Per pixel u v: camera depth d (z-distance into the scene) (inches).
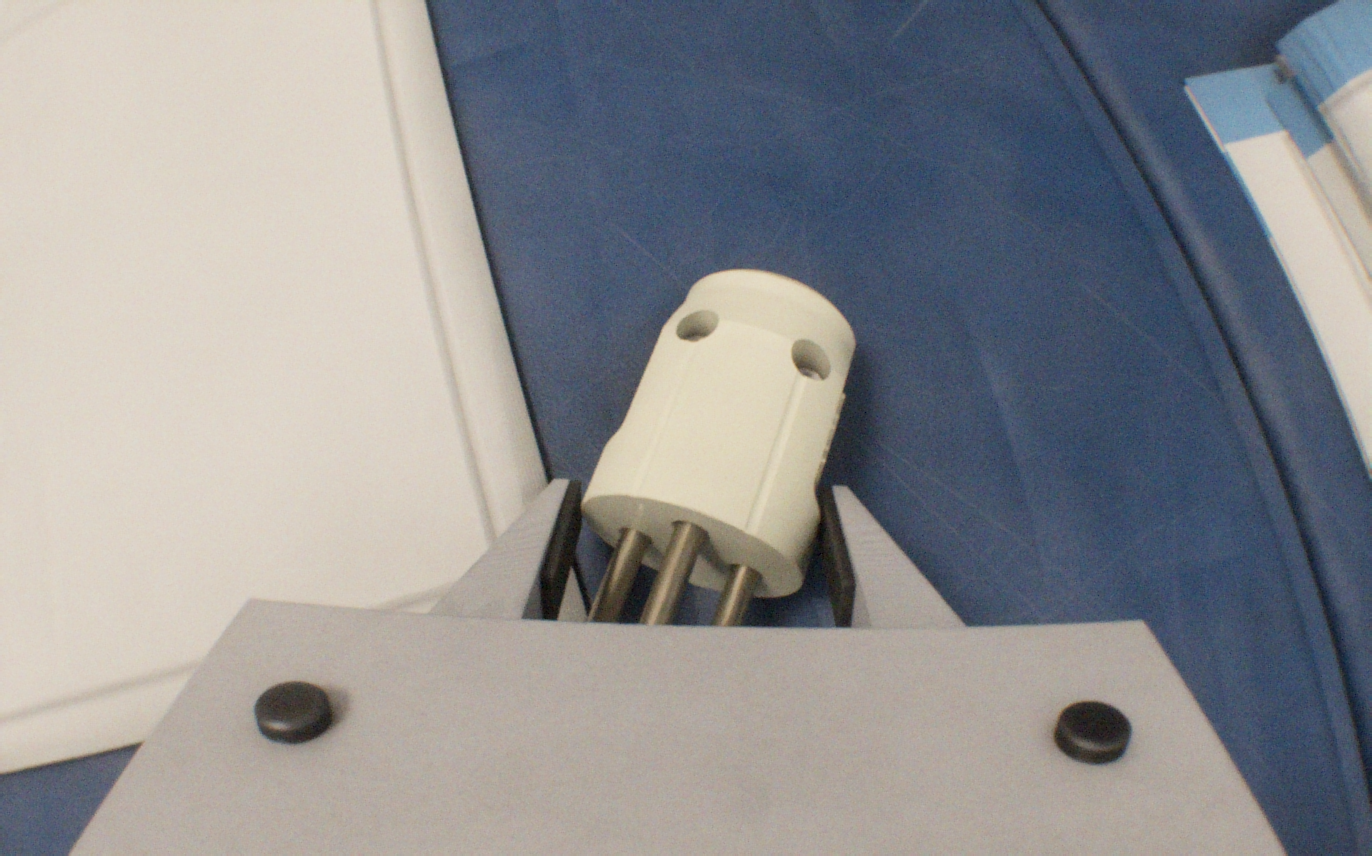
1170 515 6.77
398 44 8.30
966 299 7.36
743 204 7.70
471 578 5.07
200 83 8.37
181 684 6.73
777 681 2.86
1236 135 7.58
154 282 7.75
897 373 7.23
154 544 7.07
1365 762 6.16
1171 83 7.85
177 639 6.84
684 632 3.11
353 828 2.19
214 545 7.03
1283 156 7.50
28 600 7.00
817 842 2.21
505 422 7.19
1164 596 6.61
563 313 7.54
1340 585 6.51
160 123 8.28
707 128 7.93
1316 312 7.05
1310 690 6.27
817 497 7.01
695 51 8.17
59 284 7.86
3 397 7.58
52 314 7.77
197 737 2.44
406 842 2.16
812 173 7.74
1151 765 2.38
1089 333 7.22
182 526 7.09
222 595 6.91
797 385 5.94
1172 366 7.09
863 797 2.36
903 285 7.42
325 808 2.24
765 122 7.91
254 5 8.62
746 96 8.00
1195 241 7.46
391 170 7.88
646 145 7.92
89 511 7.19
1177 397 7.02
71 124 8.44
